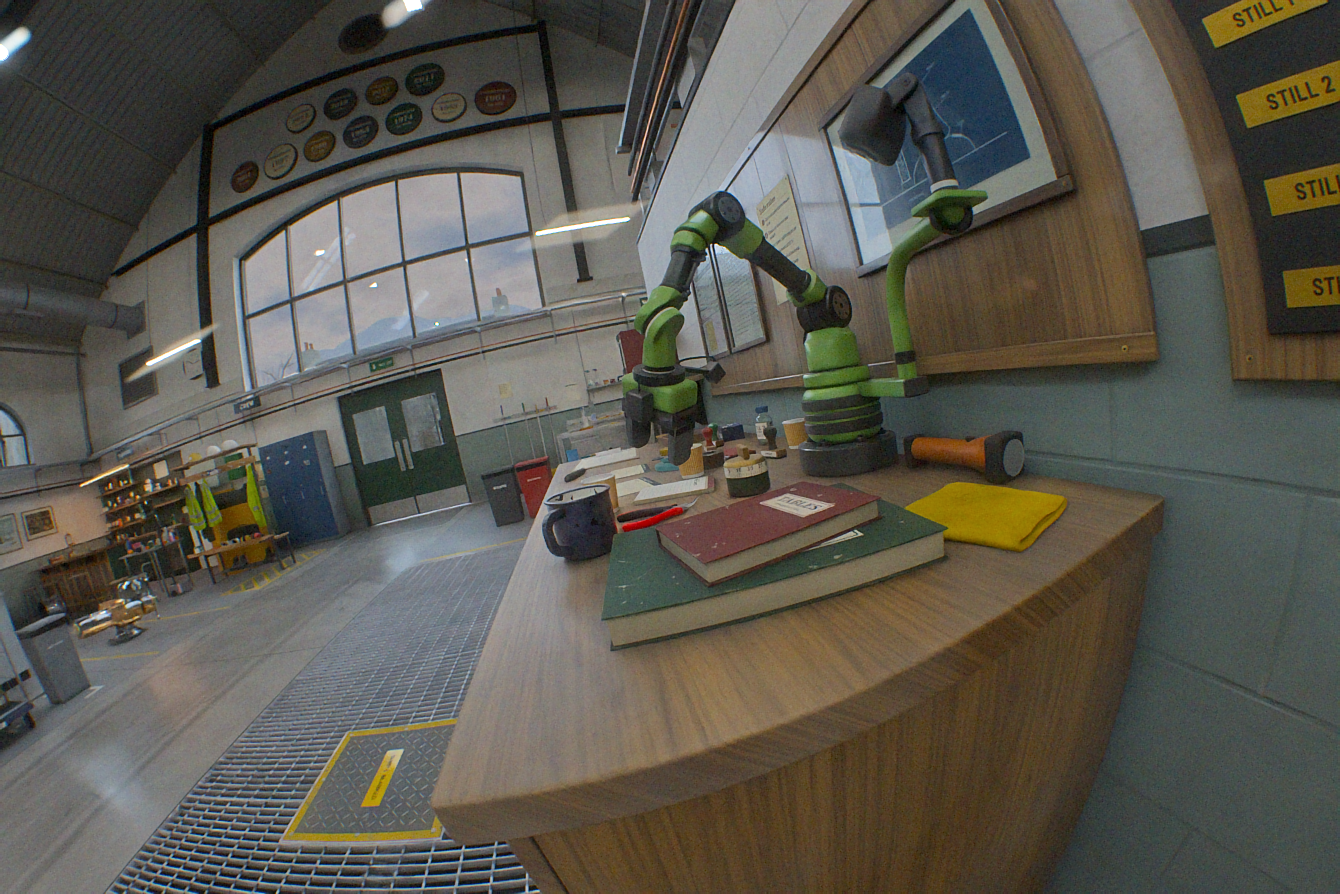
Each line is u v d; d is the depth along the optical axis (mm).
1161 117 208
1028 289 425
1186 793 248
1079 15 226
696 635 329
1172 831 250
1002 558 316
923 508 443
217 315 5480
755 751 216
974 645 245
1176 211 235
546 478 4909
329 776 1133
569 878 213
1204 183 188
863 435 701
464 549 4122
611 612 331
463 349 6629
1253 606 212
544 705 268
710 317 1613
